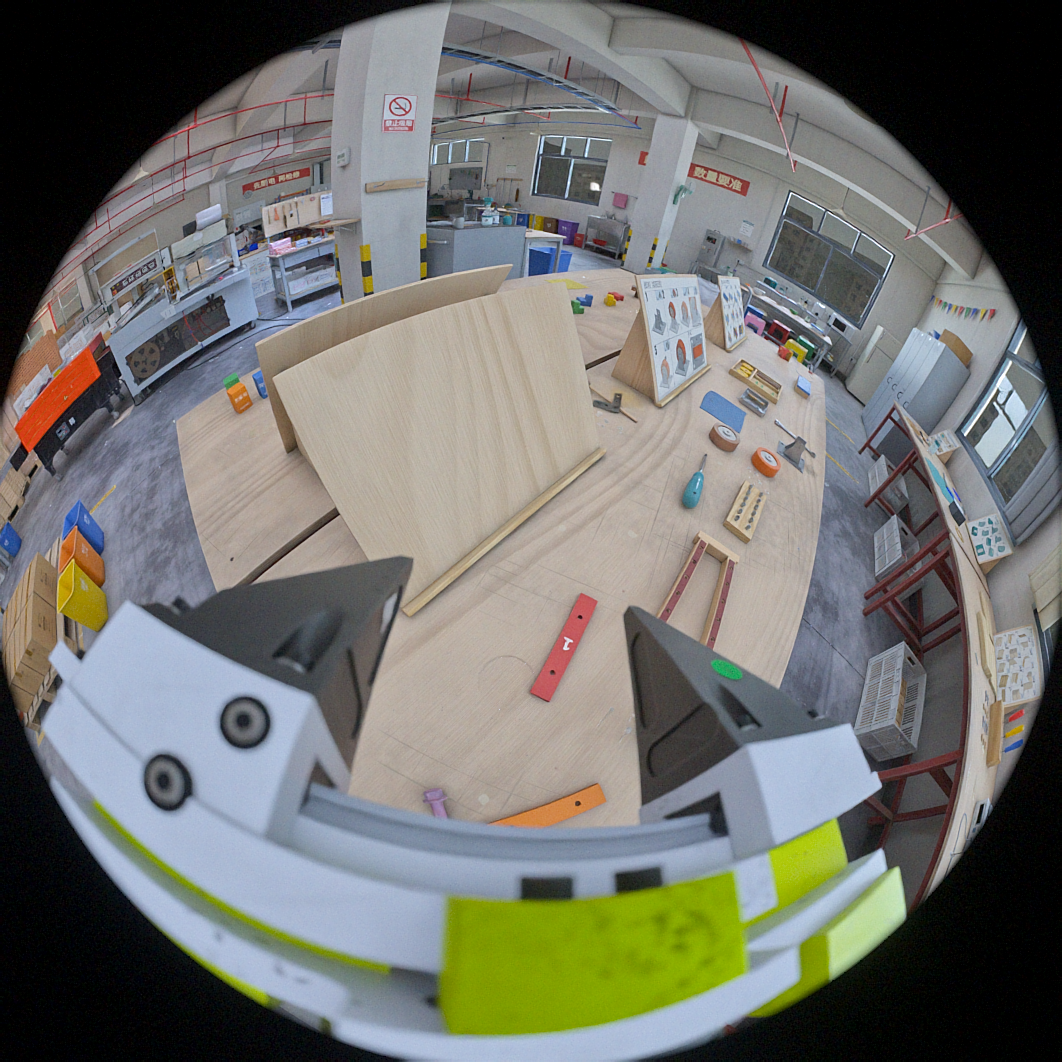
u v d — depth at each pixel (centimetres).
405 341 33.1
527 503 54.2
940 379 149.8
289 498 51.0
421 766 33.0
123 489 130.7
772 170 252.3
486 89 272.1
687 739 6.3
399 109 83.8
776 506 64.5
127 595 97.4
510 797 32.2
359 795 29.5
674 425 74.5
